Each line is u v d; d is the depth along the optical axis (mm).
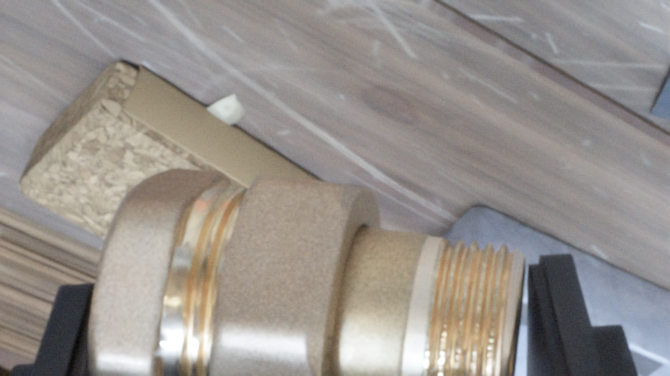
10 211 475
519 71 370
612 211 419
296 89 391
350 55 375
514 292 179
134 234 176
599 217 423
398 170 417
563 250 433
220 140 400
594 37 355
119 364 173
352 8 358
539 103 381
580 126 387
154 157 386
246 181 402
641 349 431
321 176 426
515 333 205
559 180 410
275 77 387
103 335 174
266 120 405
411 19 359
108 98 378
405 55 371
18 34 387
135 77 387
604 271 439
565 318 183
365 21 362
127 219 176
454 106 387
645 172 400
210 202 184
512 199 422
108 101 378
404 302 177
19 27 385
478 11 353
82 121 380
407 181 421
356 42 370
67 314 184
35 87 408
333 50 374
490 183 416
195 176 193
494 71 372
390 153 410
